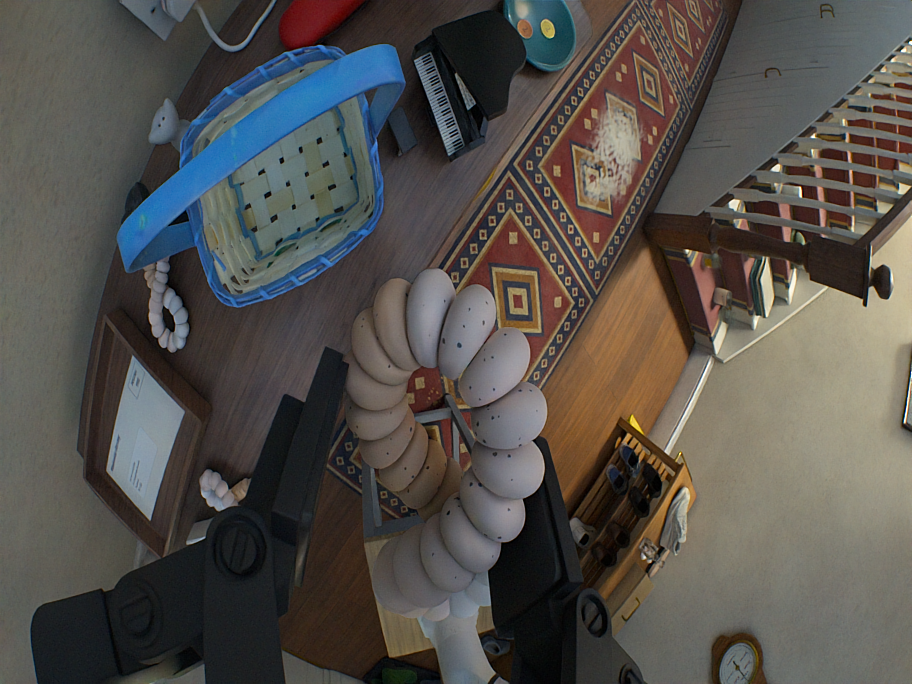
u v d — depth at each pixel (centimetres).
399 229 38.4
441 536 7.9
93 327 29.3
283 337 37.1
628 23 117.6
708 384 159.6
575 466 165.4
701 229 109.5
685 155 140.8
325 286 37.3
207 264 22.6
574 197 130.2
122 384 29.9
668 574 129.1
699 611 104.8
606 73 121.1
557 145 122.9
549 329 140.5
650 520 122.8
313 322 37.8
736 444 128.2
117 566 65.9
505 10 32.8
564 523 7.3
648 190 140.9
